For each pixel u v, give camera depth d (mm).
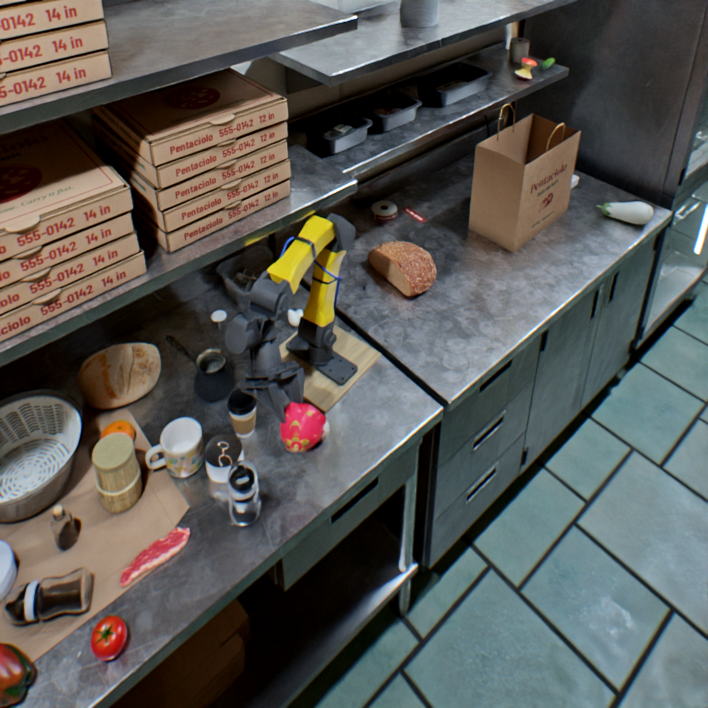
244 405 1409
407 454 1513
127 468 1263
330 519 1367
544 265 1980
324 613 1693
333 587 1749
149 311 1774
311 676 1578
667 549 2048
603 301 2115
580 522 2128
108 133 1355
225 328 1757
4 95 958
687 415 2494
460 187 2389
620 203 2184
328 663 1619
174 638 1104
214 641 1575
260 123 1332
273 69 1842
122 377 1514
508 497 2207
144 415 1508
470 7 2076
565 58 2470
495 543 2071
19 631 1111
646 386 2620
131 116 1289
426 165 2431
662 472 2283
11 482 1342
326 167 1585
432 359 1649
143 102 1350
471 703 1703
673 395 2579
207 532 1262
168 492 1334
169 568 1203
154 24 1319
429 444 1659
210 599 1155
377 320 1777
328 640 1638
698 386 2616
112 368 1523
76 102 1007
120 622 1089
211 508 1306
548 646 1816
